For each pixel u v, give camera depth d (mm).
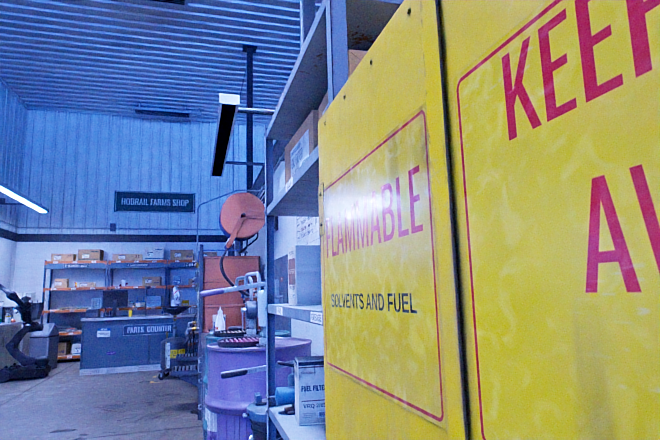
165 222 11097
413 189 477
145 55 8514
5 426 4948
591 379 259
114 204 10818
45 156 10585
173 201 11204
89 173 10792
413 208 476
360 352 622
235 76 9430
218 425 2375
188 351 8123
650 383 225
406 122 495
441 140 415
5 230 9508
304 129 1600
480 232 363
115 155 11015
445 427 408
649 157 228
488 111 355
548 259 292
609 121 250
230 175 11716
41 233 10319
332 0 995
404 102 502
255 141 12021
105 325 8238
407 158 492
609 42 251
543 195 297
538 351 299
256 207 4461
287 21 7588
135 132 11227
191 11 7238
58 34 7731
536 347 301
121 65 8828
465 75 387
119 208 10836
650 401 225
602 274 253
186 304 10486
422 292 454
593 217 259
